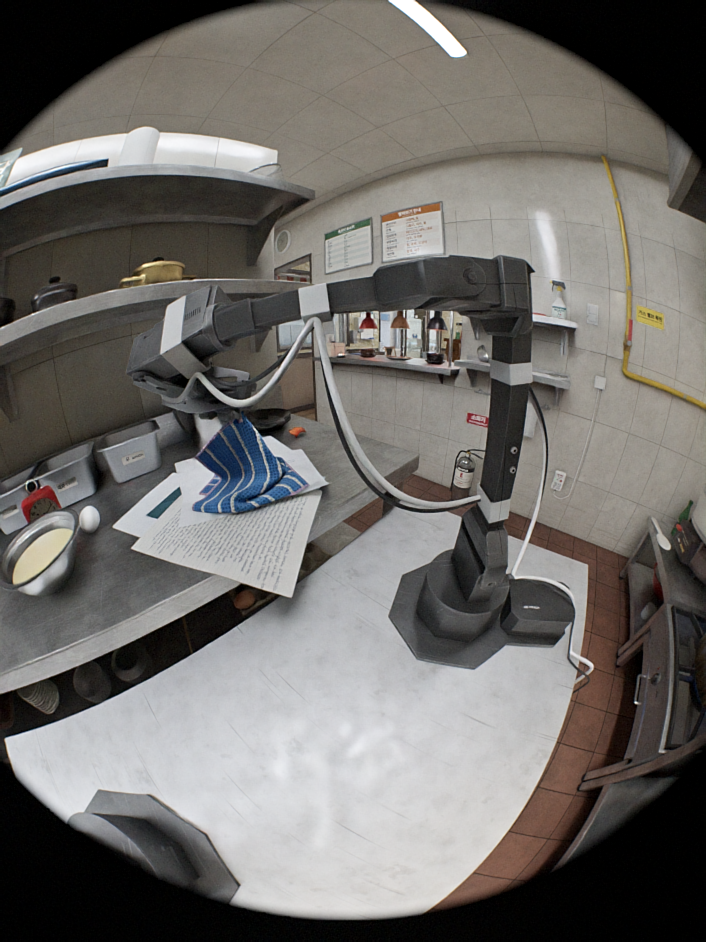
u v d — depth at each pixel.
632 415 0.917
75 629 0.161
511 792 0.080
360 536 0.531
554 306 1.014
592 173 0.420
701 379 0.469
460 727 0.186
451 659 0.273
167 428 0.675
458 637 0.294
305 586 0.415
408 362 1.870
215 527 0.377
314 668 0.281
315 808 0.101
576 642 0.243
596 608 0.835
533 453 1.475
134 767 0.082
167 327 0.192
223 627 0.515
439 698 0.230
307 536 0.373
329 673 0.275
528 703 0.188
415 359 2.162
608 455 1.092
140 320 0.524
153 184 0.269
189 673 0.244
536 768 0.097
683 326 0.475
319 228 1.993
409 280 0.148
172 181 0.290
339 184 1.480
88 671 0.268
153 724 0.155
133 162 0.197
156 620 0.236
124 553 0.301
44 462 0.371
